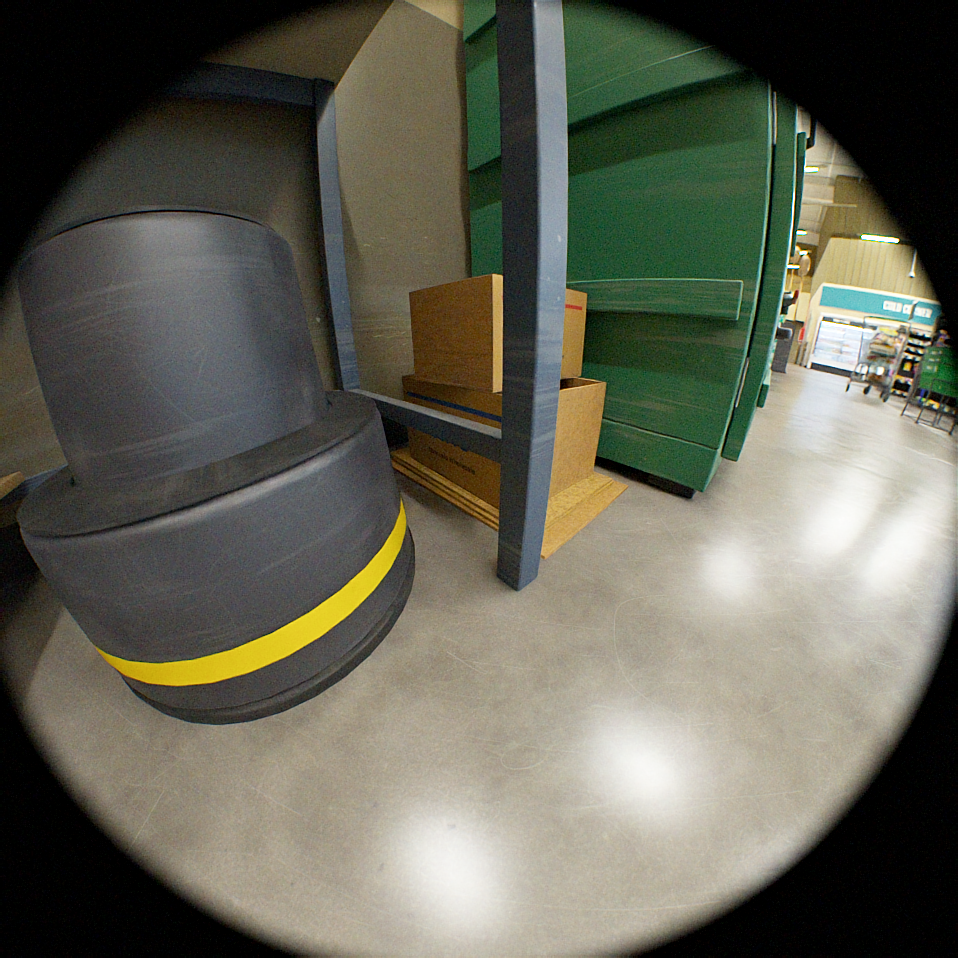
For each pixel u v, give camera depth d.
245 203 0.408
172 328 0.155
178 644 0.168
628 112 0.329
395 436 0.827
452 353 0.454
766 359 0.388
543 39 0.118
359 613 0.272
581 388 0.467
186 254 0.146
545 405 0.265
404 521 0.380
